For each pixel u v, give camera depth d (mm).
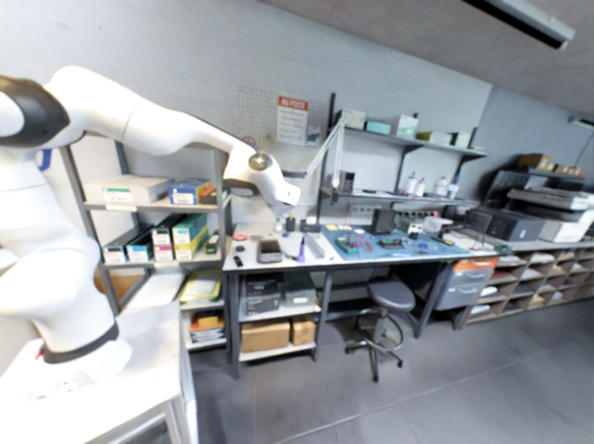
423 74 1370
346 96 1279
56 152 986
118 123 362
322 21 1079
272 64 1105
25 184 339
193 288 1195
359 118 1168
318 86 1211
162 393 489
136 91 987
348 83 1254
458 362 1470
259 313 1096
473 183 1903
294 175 1030
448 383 1313
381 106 1369
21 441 389
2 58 832
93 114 344
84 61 900
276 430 991
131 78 965
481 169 1864
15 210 332
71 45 872
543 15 858
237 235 1152
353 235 1395
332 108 1254
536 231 1580
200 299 1149
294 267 924
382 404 1153
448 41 1118
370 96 1322
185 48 980
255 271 872
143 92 995
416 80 1372
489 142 1769
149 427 872
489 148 1796
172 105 1047
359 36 1168
